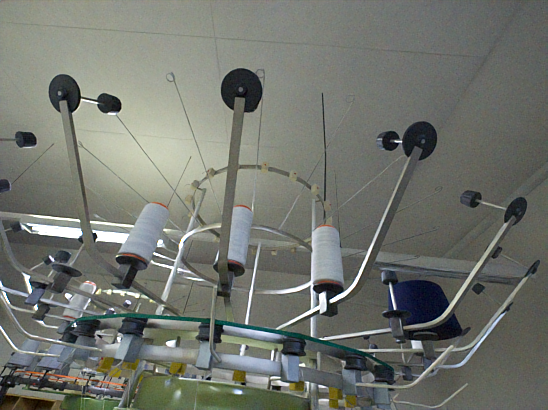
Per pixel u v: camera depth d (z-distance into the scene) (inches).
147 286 233.13
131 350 26.68
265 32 94.64
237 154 18.94
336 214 170.69
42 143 148.88
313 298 46.08
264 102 115.58
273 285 237.34
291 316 220.46
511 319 140.38
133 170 158.38
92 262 246.25
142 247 25.46
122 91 118.62
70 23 99.05
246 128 126.97
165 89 115.70
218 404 31.57
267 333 28.58
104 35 101.08
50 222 109.34
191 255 237.73
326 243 27.21
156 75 111.21
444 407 184.13
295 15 89.76
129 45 102.96
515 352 136.25
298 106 115.37
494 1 81.60
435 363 24.01
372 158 132.98
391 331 28.24
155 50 103.40
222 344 205.27
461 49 92.40
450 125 116.98
